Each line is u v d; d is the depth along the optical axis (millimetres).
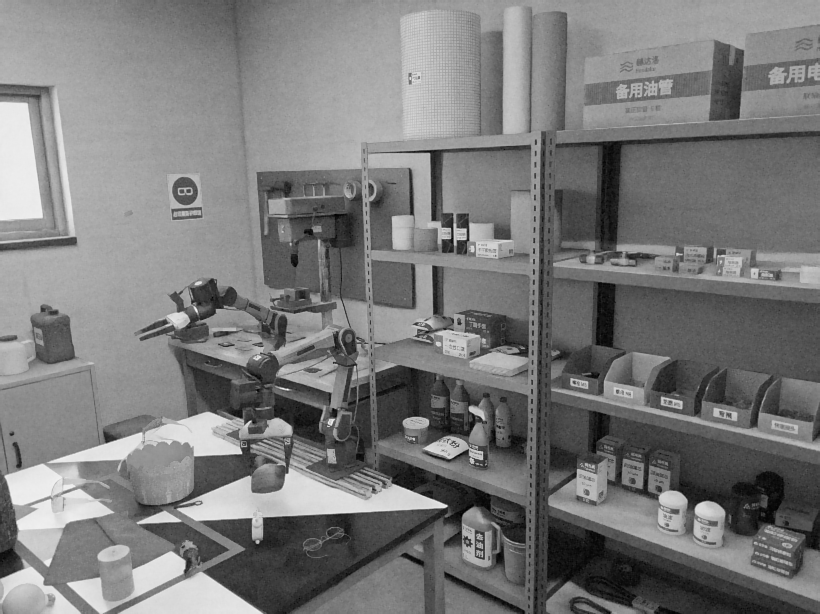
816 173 2227
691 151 2482
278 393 3448
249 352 3653
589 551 3044
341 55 3609
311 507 1899
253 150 4276
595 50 2662
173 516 1868
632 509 2526
